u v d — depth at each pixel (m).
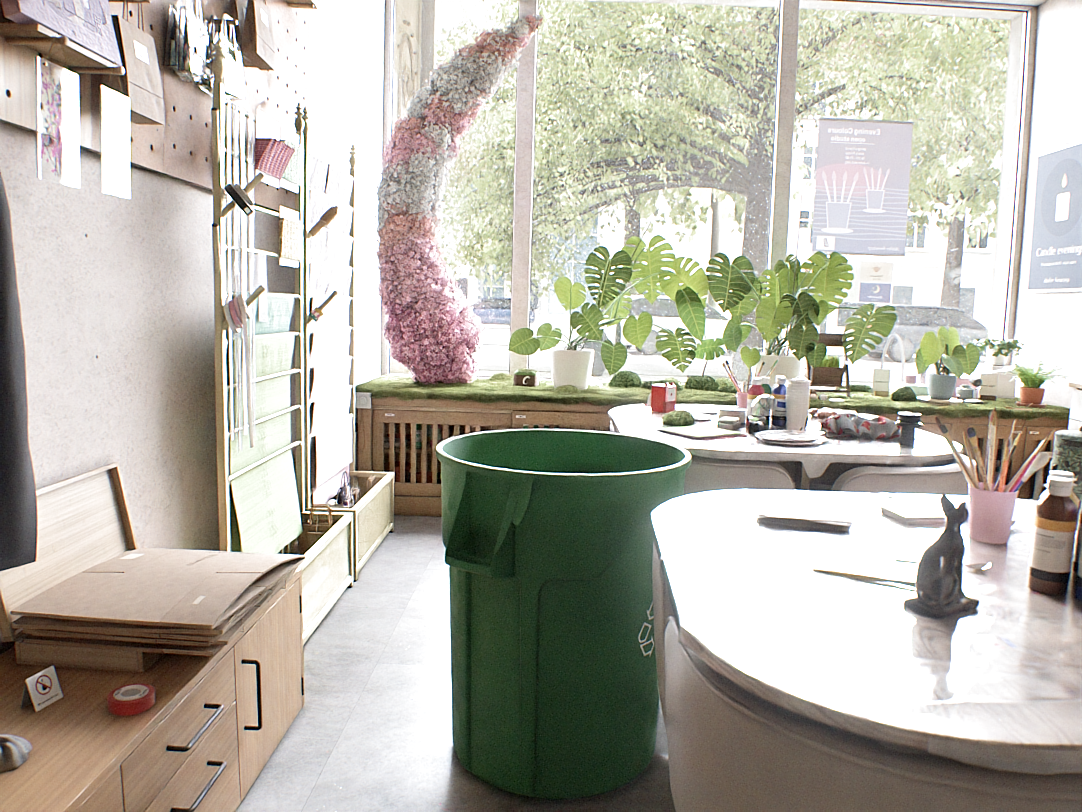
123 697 1.380
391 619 2.883
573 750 1.816
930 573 1.018
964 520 1.035
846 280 4.674
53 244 1.739
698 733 0.931
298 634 2.168
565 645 1.772
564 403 4.192
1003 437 4.170
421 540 3.861
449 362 4.442
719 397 4.369
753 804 0.841
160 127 2.119
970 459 1.422
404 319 4.397
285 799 1.802
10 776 1.168
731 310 4.717
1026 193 4.861
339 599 3.059
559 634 1.768
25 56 1.551
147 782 1.342
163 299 2.258
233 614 1.566
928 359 4.324
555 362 4.561
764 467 2.221
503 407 4.214
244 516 2.556
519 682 1.802
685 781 0.989
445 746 2.056
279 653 2.017
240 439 2.551
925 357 4.319
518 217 4.958
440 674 2.464
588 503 1.710
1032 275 4.750
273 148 2.571
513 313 5.033
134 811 1.297
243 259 2.465
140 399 2.149
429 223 4.412
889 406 4.159
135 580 1.663
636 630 1.832
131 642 1.544
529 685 1.780
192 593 1.586
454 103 4.294
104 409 1.972
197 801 1.455
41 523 1.700
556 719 1.800
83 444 1.885
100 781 1.194
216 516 2.670
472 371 4.573
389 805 1.798
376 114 4.738
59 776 1.178
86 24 1.630
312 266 3.185
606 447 2.262
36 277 1.685
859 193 4.909
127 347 2.072
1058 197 4.490
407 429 4.708
